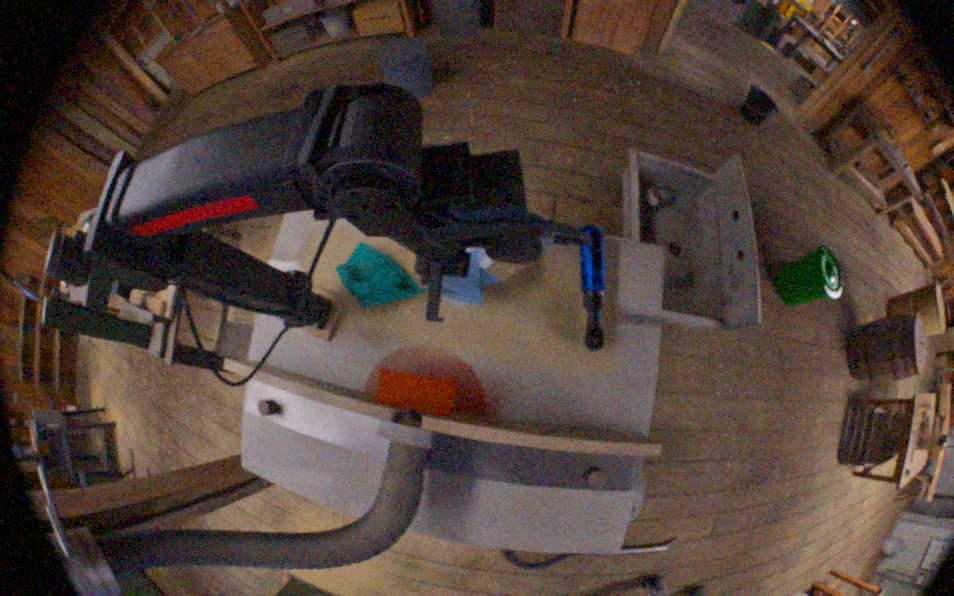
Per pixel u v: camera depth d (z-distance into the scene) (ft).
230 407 4.424
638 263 1.809
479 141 5.291
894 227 5.335
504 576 4.015
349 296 1.759
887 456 3.370
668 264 4.578
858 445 3.641
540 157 5.235
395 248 1.810
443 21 5.352
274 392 1.618
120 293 4.078
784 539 3.893
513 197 0.638
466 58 5.773
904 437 2.496
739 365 4.620
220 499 1.406
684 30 6.467
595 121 5.427
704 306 4.436
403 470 1.316
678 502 4.221
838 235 5.203
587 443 1.352
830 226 5.233
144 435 4.126
